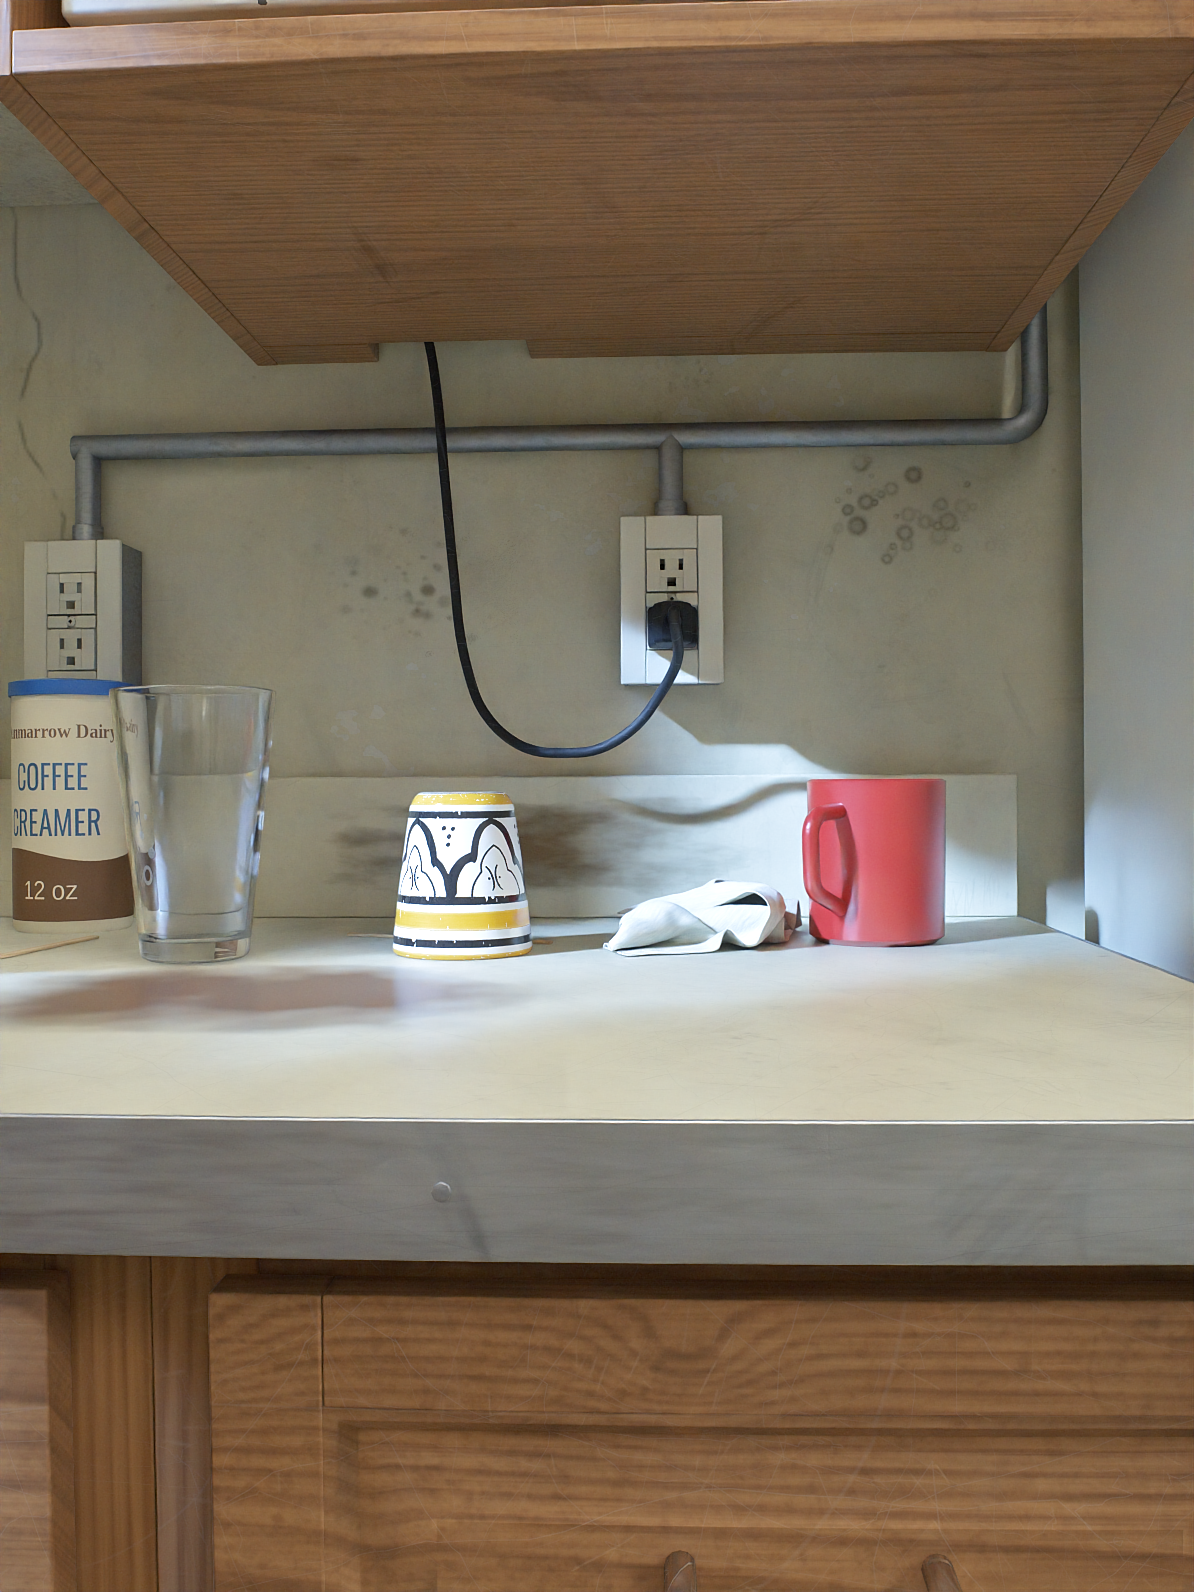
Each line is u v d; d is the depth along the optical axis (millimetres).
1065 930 973
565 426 966
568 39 568
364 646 996
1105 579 870
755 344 956
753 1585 405
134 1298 433
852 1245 381
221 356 1000
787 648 982
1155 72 583
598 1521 407
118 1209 391
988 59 574
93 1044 503
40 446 1007
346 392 996
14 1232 393
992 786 954
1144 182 788
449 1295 409
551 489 989
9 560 1008
